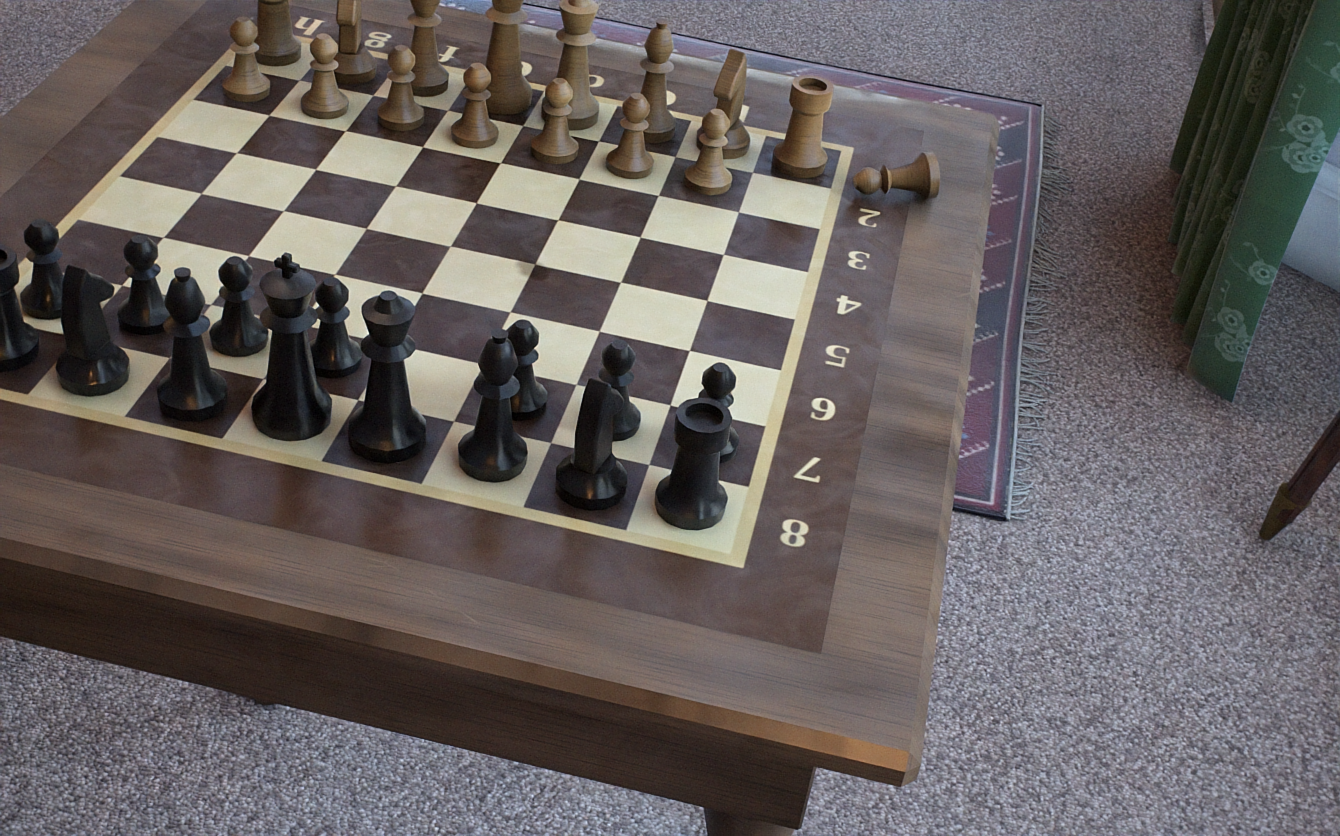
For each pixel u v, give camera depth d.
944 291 0.983
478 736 0.812
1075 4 3.077
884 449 0.862
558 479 0.804
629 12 2.853
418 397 0.854
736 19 2.876
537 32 1.186
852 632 0.757
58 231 0.858
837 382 0.902
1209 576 1.889
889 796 1.595
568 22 1.047
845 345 0.929
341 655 0.798
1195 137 2.473
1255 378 2.203
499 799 1.544
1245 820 1.619
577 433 0.781
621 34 2.771
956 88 2.762
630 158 1.041
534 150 1.049
